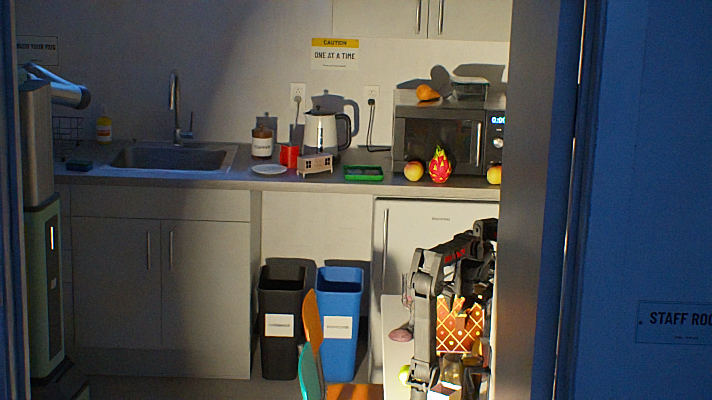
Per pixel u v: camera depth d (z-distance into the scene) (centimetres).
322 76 576.9
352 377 561.4
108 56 573.9
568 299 215.8
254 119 582.1
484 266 379.3
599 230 206.2
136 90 578.2
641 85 201.0
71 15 568.9
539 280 223.1
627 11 196.6
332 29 538.0
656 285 210.1
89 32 571.0
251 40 572.3
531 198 241.1
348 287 579.7
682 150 203.9
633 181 205.3
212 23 570.1
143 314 545.0
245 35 571.6
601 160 203.1
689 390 215.3
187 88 578.1
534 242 232.8
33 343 482.9
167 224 534.1
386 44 573.0
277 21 570.0
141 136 584.0
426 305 354.2
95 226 534.2
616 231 206.3
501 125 536.2
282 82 577.5
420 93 544.4
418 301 355.2
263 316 550.3
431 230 531.1
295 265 577.5
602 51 199.0
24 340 217.6
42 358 485.4
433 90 548.4
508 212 288.5
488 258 380.4
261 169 539.4
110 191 530.1
